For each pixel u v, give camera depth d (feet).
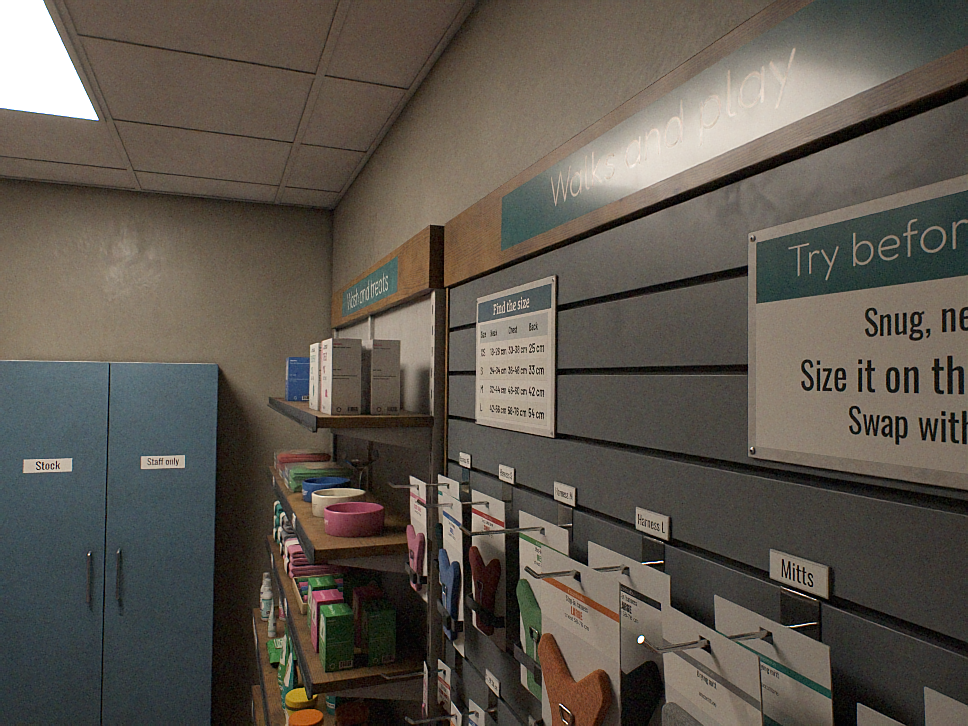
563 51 3.779
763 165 2.209
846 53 1.885
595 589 2.488
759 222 2.230
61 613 8.626
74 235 10.088
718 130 2.366
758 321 2.204
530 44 4.188
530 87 4.176
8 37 5.642
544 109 3.988
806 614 2.015
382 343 5.382
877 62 1.795
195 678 9.164
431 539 5.253
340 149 8.417
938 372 1.650
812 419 1.997
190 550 9.172
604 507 3.085
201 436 9.247
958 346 1.606
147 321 10.414
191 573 9.171
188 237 10.641
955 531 1.621
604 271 3.124
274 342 11.070
